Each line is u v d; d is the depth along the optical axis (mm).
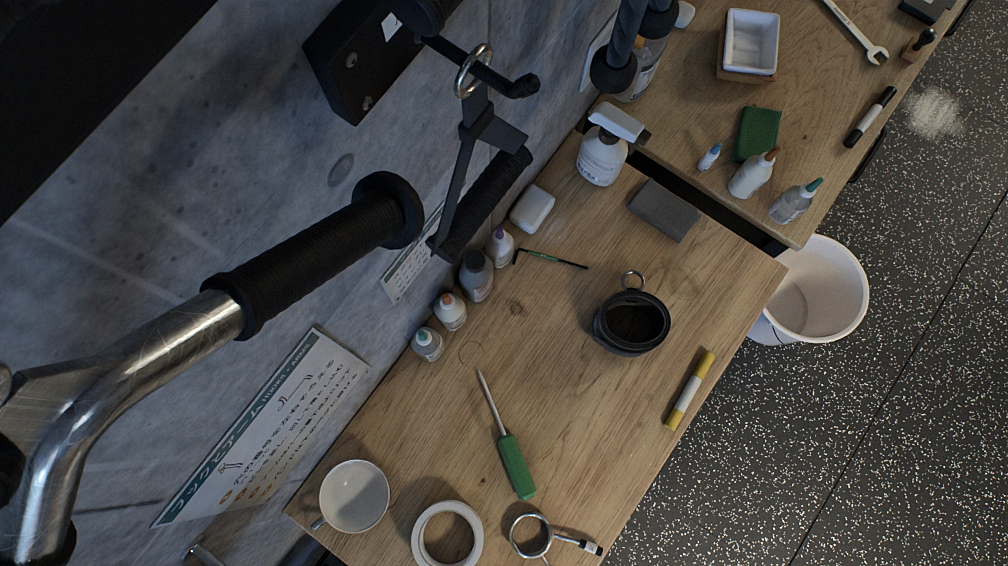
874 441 1854
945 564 1779
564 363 1056
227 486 705
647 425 1033
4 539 289
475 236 1012
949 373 1898
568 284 1087
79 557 514
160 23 248
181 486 603
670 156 1140
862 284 1694
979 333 1925
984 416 1870
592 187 1127
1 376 223
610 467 1018
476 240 1035
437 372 1053
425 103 551
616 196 1123
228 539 849
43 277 305
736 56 1159
